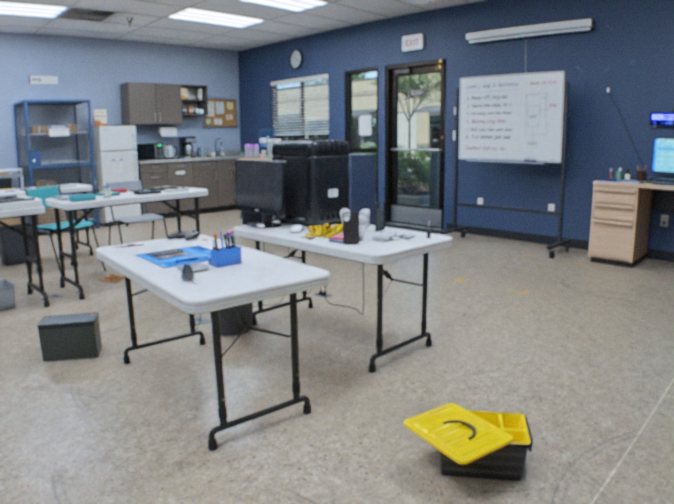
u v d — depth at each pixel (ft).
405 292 13.113
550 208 18.682
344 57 24.509
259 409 7.364
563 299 12.313
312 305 11.918
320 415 7.199
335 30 24.638
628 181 15.654
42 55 22.531
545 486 5.501
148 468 5.902
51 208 21.990
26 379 8.117
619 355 8.942
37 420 6.856
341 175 10.536
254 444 6.472
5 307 11.687
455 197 19.627
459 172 21.164
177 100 26.744
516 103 17.385
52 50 22.818
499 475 5.649
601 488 5.388
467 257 16.967
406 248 8.292
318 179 10.118
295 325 6.856
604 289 13.075
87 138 23.209
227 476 5.802
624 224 15.001
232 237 7.259
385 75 23.047
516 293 12.884
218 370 6.219
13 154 22.322
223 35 25.440
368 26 23.217
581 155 17.599
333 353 9.363
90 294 13.053
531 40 18.144
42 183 21.543
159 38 25.423
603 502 5.153
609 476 5.587
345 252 8.253
